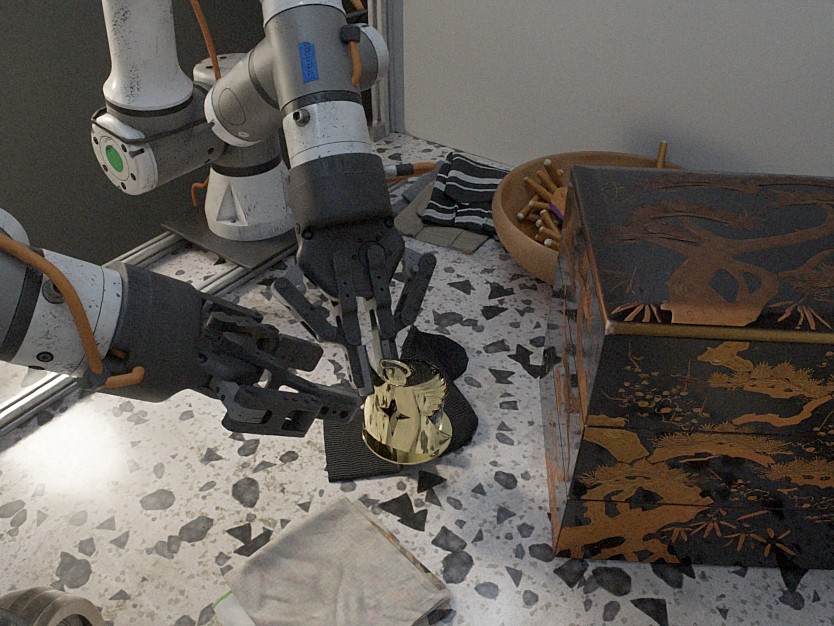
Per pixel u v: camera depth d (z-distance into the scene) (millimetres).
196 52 1613
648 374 393
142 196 1646
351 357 491
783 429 413
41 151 1395
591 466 449
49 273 317
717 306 376
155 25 616
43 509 559
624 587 503
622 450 436
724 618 482
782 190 487
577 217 488
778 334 366
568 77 932
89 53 1398
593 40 883
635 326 371
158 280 372
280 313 772
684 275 400
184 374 370
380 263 492
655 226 445
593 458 443
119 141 669
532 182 845
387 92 1118
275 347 477
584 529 494
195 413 649
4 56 1261
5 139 1324
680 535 490
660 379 395
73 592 500
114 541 536
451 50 1026
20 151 1358
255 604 482
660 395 403
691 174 506
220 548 532
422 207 923
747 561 505
